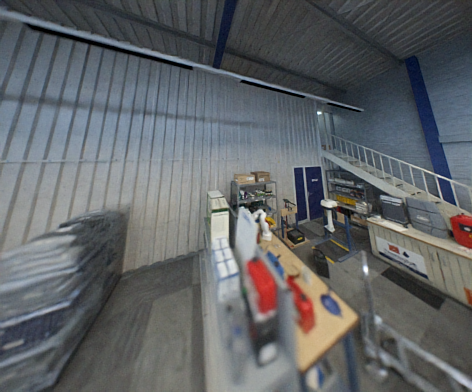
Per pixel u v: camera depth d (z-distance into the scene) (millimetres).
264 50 2750
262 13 2093
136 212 2123
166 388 989
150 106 2457
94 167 1991
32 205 1696
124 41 2458
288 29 2331
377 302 1564
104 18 2099
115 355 1154
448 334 1282
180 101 2696
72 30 1204
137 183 2190
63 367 1049
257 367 687
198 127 2759
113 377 1039
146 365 1098
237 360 648
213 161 2771
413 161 2988
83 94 2096
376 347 1036
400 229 2038
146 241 2115
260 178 2647
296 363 703
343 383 932
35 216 1704
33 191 1711
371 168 3535
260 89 3634
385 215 2375
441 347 1195
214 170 2748
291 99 4039
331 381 888
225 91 3132
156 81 2541
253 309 775
